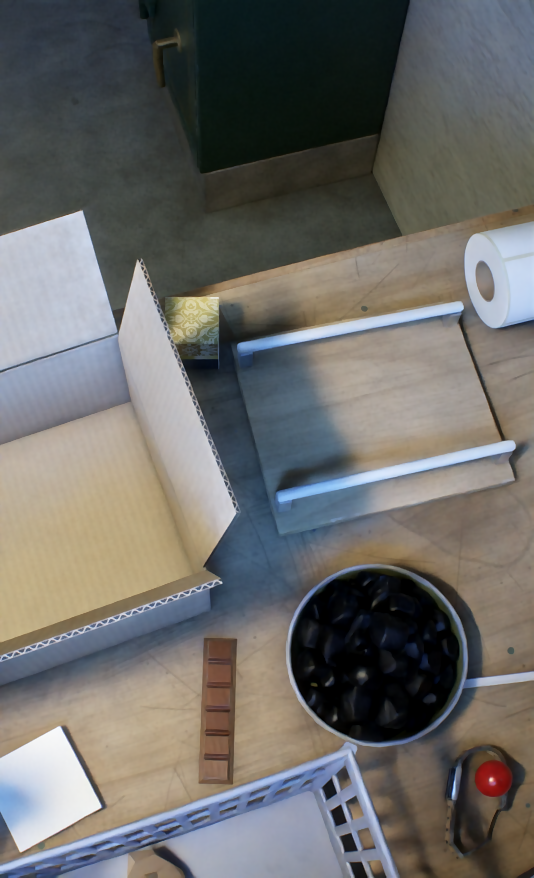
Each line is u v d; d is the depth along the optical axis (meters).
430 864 0.717
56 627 0.604
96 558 0.806
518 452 0.866
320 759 0.589
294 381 0.874
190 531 0.681
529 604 0.807
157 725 0.755
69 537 0.813
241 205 2.063
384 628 0.700
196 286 1.974
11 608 0.785
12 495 0.826
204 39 1.575
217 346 0.846
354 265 0.943
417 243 0.957
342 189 2.092
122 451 0.847
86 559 0.805
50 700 0.759
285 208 2.064
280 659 0.781
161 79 1.800
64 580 0.797
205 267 1.994
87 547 0.810
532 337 0.917
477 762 0.751
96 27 2.277
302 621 0.762
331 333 0.860
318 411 0.862
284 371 0.877
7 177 2.075
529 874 0.706
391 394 0.872
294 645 0.771
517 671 0.783
